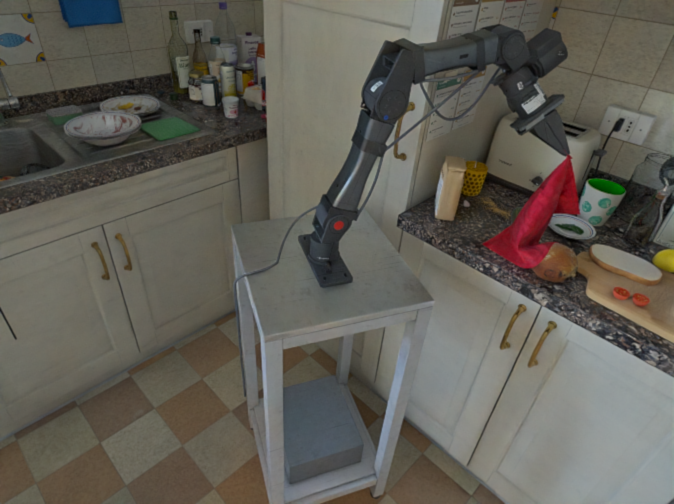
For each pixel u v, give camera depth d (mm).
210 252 1718
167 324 1731
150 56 1783
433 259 1178
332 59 1160
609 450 1021
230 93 1716
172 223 1537
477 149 1326
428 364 1360
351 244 1071
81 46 1597
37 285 1293
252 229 1096
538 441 1164
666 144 1197
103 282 1443
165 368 1797
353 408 1533
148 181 1400
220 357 1859
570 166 929
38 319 1343
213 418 1632
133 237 1454
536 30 1242
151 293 1611
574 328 964
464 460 1415
